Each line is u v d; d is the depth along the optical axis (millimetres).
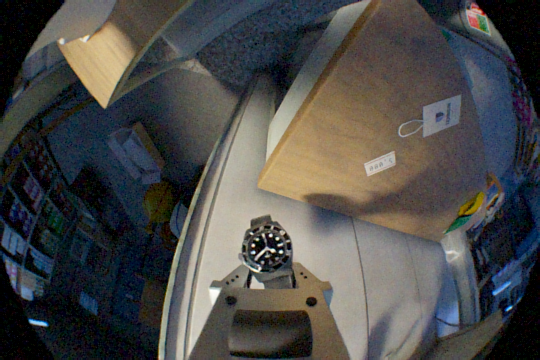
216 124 972
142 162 1075
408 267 298
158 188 1259
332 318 60
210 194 211
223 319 61
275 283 116
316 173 209
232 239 188
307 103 148
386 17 66
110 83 207
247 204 226
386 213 279
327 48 163
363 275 231
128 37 146
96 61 154
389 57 94
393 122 144
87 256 1979
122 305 2235
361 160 188
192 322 114
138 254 3210
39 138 249
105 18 85
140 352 1543
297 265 139
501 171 867
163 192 1275
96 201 1394
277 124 281
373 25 76
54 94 205
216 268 159
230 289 87
